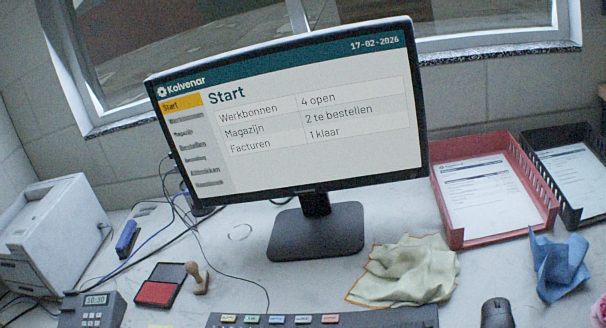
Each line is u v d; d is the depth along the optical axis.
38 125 1.111
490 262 0.631
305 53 0.641
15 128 1.132
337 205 0.903
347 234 0.804
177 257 0.890
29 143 1.161
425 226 0.774
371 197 0.915
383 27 0.600
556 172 0.767
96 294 0.734
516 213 0.708
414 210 0.829
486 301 0.540
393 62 0.629
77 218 0.968
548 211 0.615
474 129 0.938
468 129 0.941
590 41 0.737
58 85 1.011
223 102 0.709
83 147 1.130
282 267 0.781
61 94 1.028
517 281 0.569
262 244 0.863
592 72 0.781
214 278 0.796
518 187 0.775
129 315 0.735
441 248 0.699
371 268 0.702
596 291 0.466
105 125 1.130
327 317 0.614
